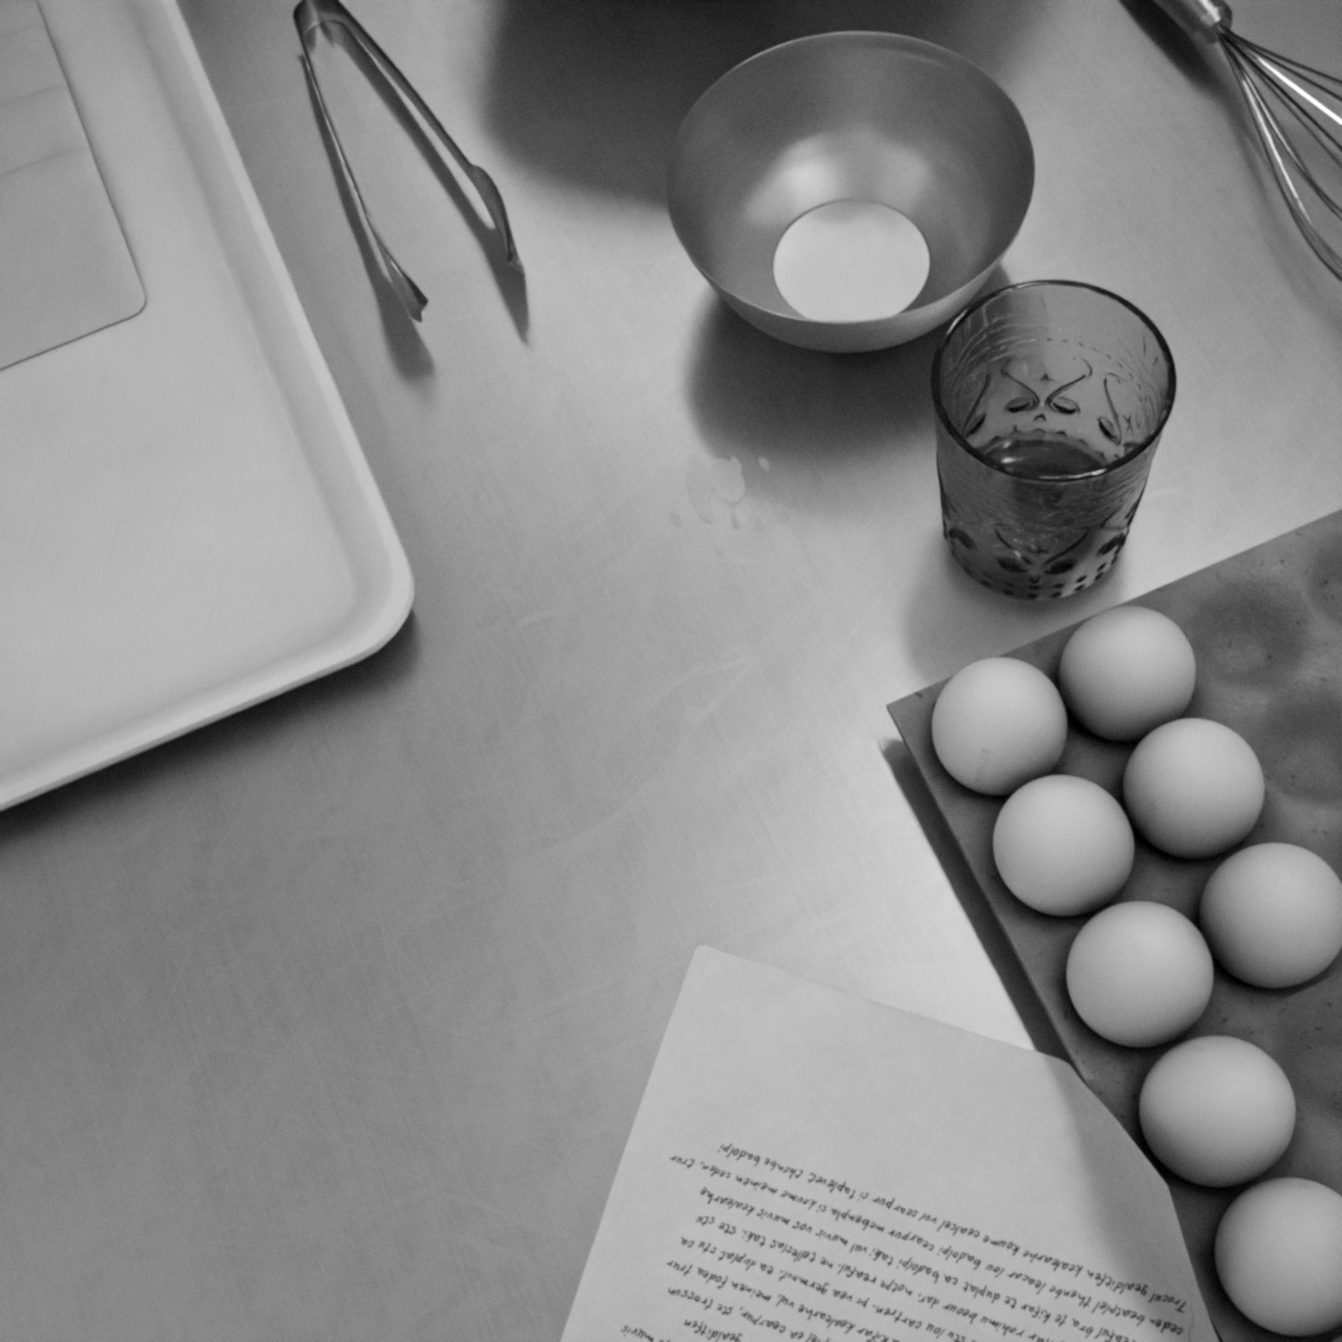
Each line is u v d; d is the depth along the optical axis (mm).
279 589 743
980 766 639
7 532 768
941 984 654
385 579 725
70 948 693
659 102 832
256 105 855
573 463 758
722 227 777
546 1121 649
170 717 709
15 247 824
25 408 793
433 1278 631
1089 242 778
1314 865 599
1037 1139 629
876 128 786
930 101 769
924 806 682
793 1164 633
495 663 724
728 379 768
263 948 686
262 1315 631
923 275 774
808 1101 642
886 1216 623
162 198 833
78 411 789
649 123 828
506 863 690
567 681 718
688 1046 653
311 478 763
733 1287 619
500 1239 634
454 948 678
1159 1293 604
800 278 780
